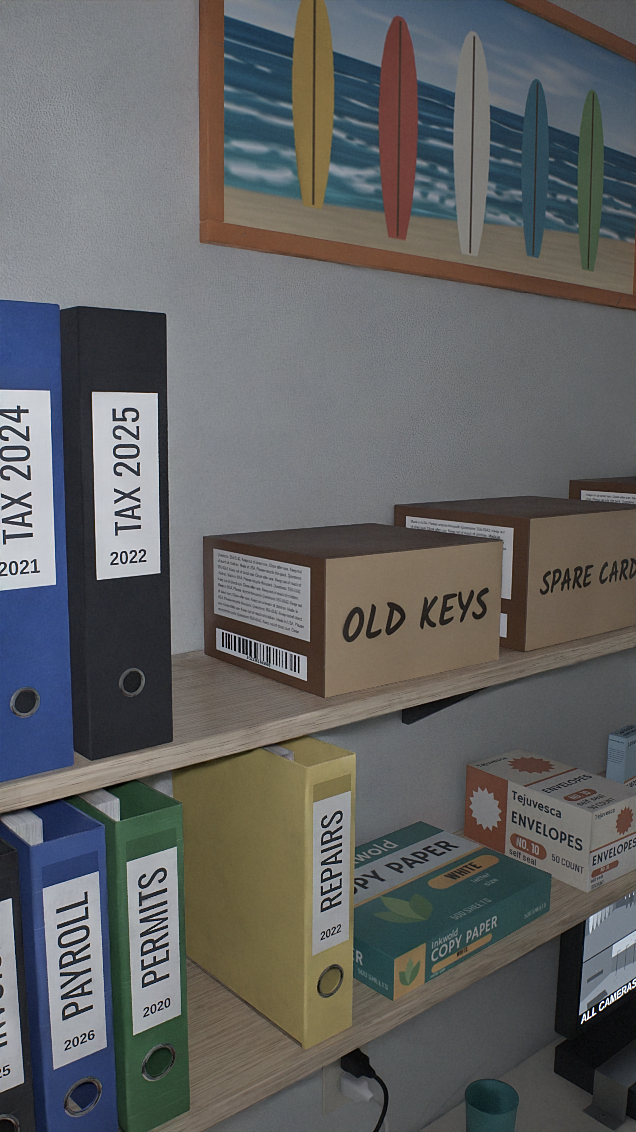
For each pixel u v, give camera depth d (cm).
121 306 94.9
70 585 70.1
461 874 114.8
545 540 105.4
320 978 89.1
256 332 105.9
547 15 128.9
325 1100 127.6
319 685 87.5
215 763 96.3
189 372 101.0
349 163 110.5
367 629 89.4
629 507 117.5
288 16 102.4
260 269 105.2
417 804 133.2
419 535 103.0
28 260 88.1
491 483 135.3
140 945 75.4
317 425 113.3
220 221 99.2
